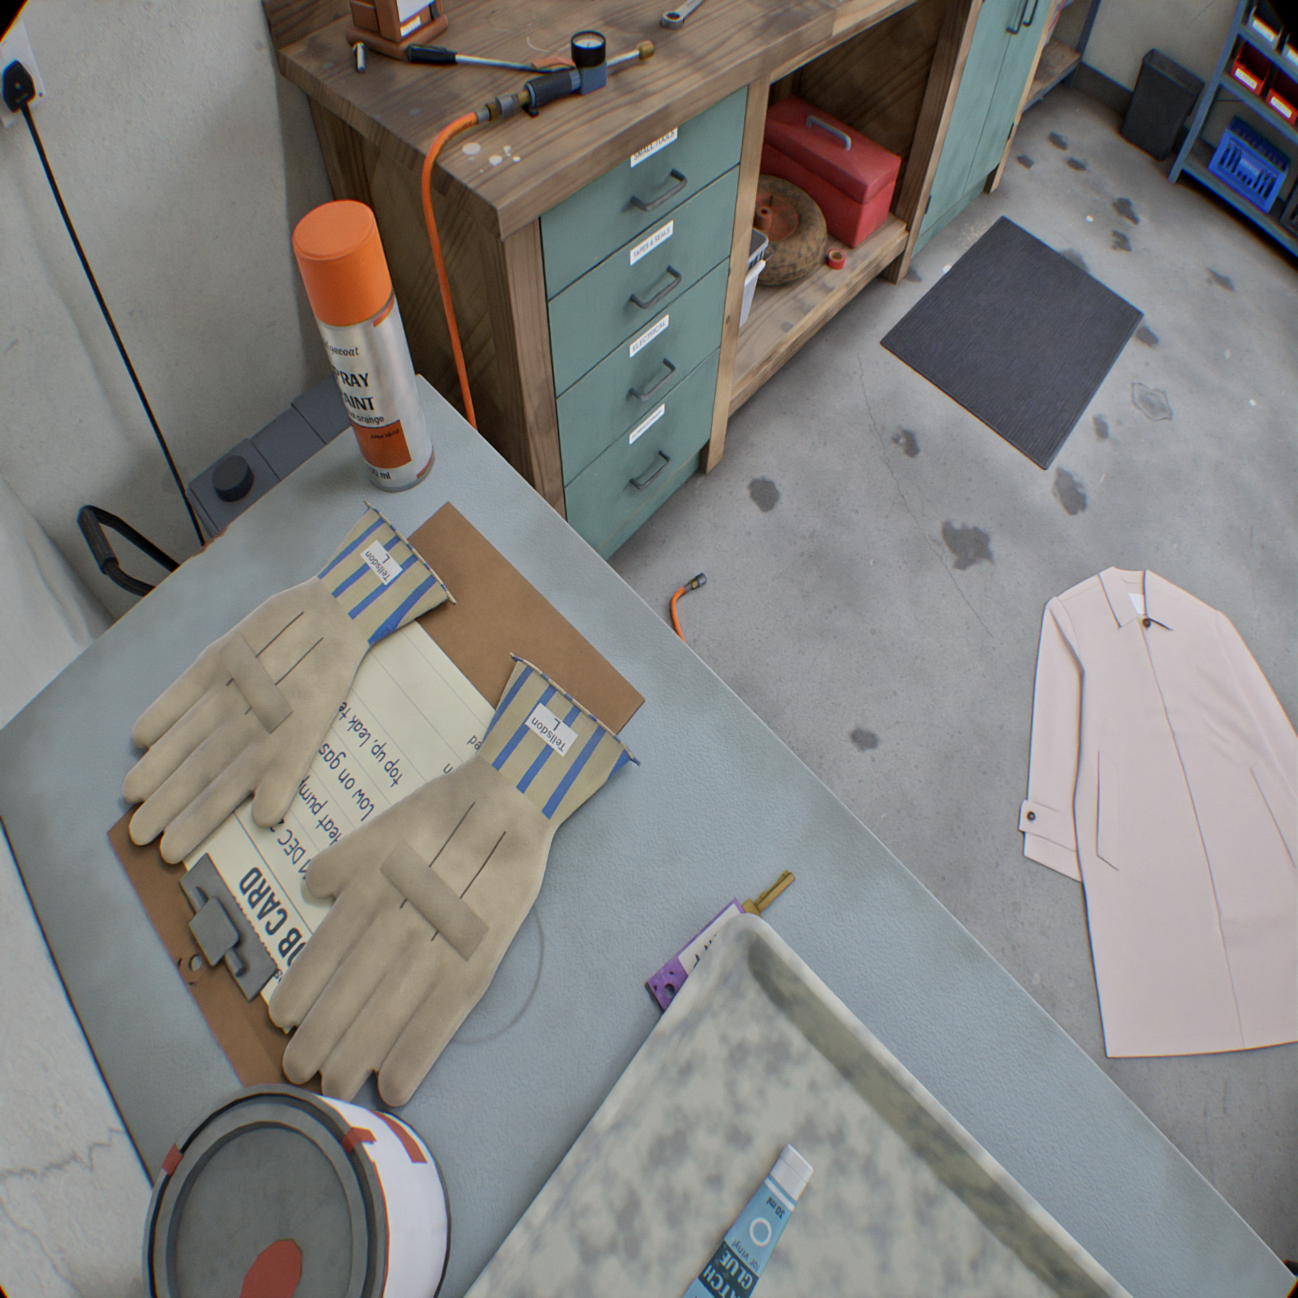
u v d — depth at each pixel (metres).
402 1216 0.298
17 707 0.622
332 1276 0.264
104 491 1.290
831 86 2.125
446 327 1.393
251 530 0.572
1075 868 1.477
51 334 1.074
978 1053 0.419
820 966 0.440
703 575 1.747
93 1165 0.334
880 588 1.775
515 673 0.502
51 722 0.494
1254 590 1.815
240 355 1.381
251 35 1.081
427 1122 0.397
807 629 1.719
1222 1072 1.296
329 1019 0.401
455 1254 0.369
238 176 1.195
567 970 0.436
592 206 1.083
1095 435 2.036
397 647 0.524
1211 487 1.972
